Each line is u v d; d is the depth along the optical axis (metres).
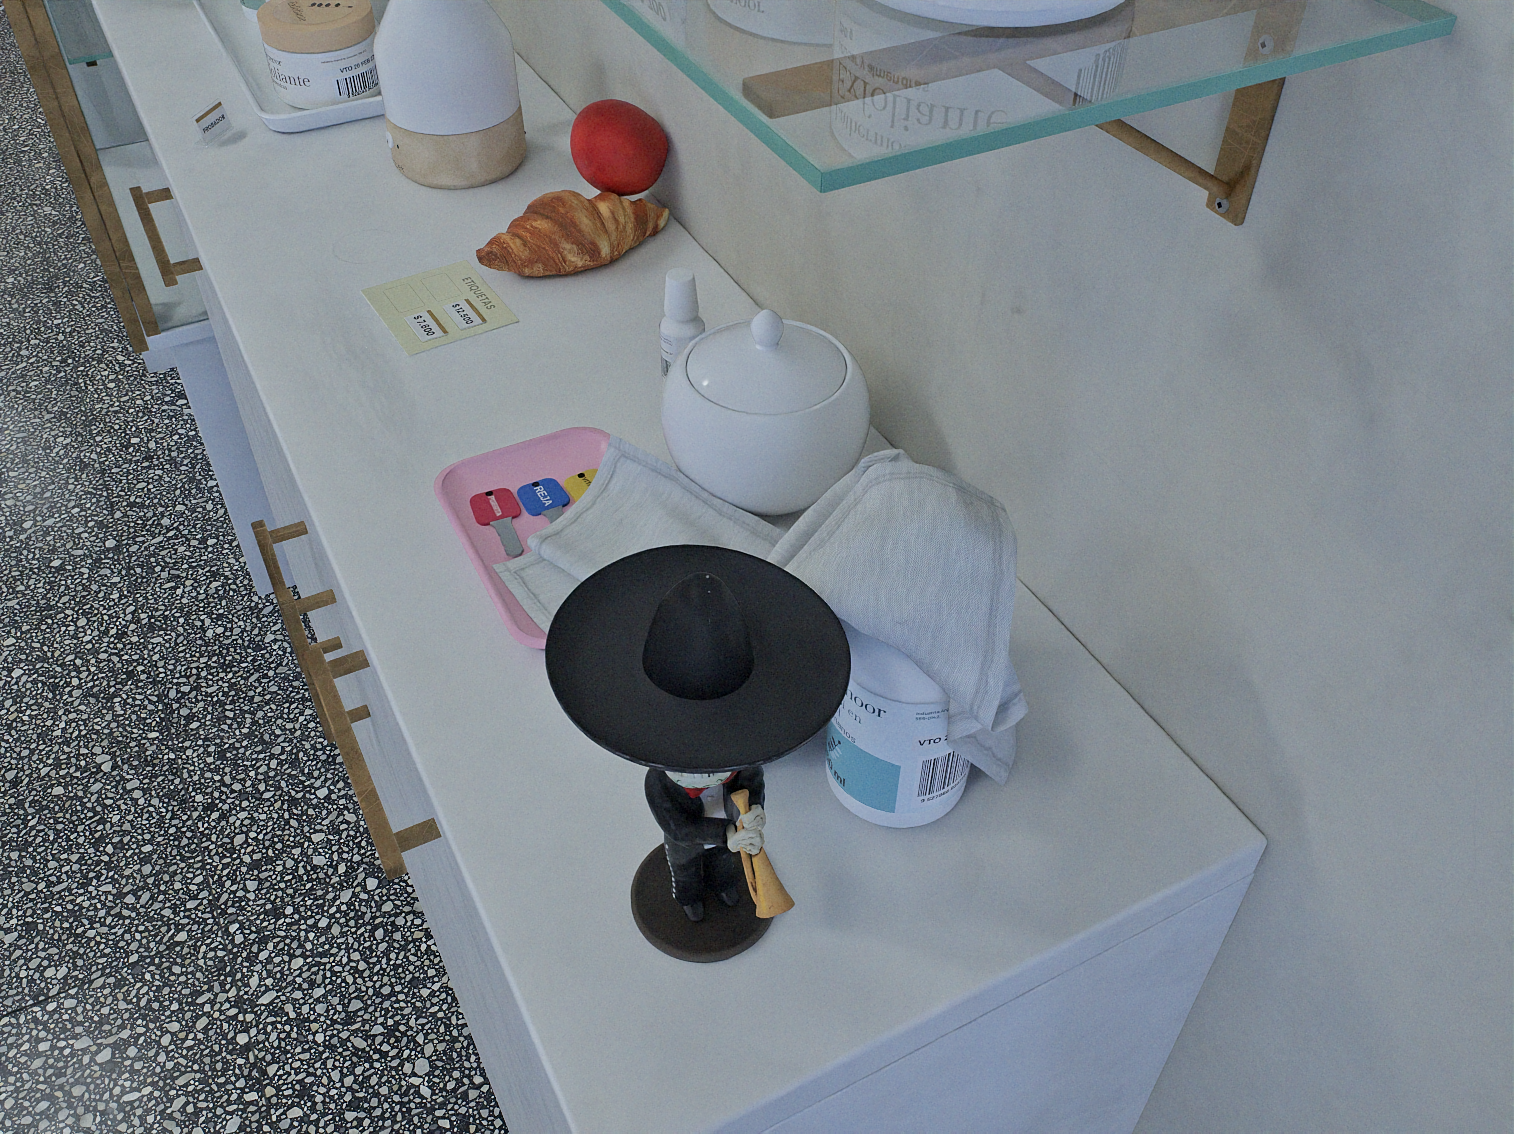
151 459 2.048
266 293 0.836
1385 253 0.404
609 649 0.428
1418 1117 0.517
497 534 0.665
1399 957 0.498
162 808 1.574
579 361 0.785
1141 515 0.553
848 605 0.452
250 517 1.746
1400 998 0.505
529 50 1.082
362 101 0.999
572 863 0.532
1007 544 0.461
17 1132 1.294
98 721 1.670
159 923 1.463
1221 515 0.508
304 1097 1.322
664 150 0.873
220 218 0.903
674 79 0.839
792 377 0.635
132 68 1.079
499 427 0.738
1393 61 0.380
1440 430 0.406
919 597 0.449
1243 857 0.541
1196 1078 0.657
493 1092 1.328
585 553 0.645
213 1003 1.394
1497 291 0.374
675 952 0.499
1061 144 0.523
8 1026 1.374
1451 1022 0.484
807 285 0.764
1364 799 0.488
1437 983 0.484
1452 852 0.457
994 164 0.566
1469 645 0.422
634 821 0.547
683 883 0.498
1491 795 0.434
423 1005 1.395
